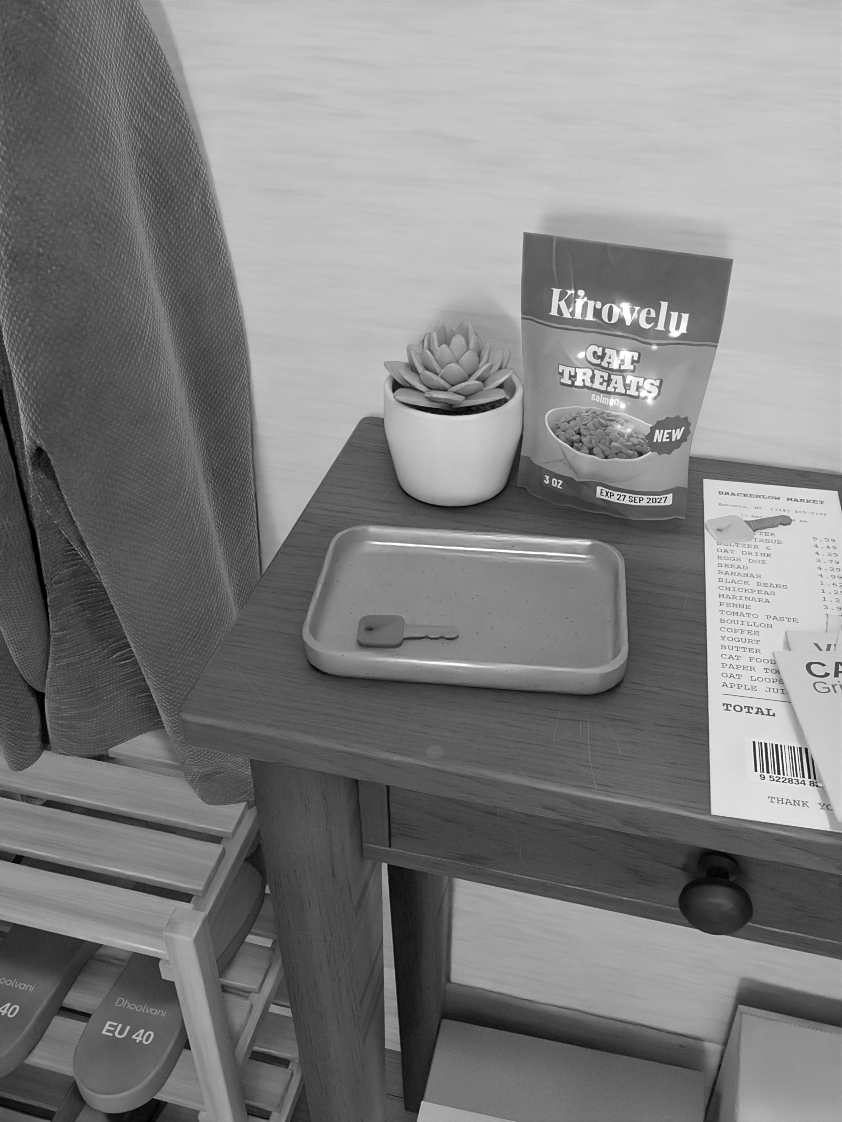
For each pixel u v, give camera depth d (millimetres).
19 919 749
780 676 539
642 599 589
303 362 747
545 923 1038
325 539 635
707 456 711
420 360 633
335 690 534
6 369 693
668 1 566
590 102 604
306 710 523
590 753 500
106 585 664
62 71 543
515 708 523
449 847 587
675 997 1053
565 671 519
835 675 523
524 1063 1047
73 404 595
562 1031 1120
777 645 557
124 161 596
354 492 675
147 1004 884
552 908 1022
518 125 621
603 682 522
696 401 603
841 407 669
